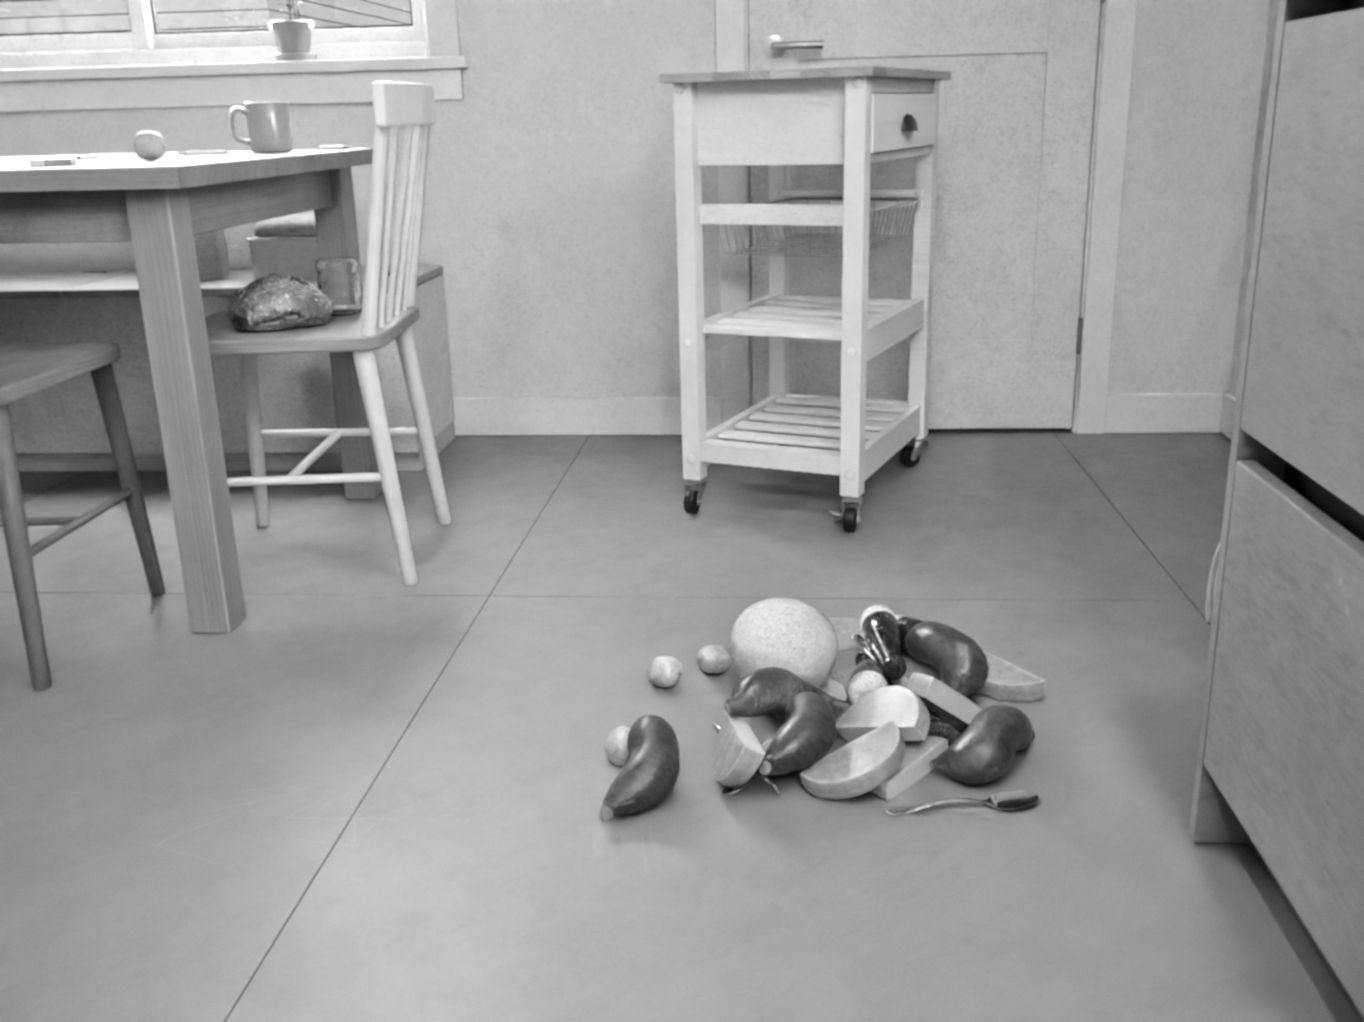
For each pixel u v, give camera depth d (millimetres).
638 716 1743
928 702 1628
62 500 2827
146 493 2864
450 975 1226
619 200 3107
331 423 2953
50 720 1776
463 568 2335
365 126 3103
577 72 3024
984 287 3104
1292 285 1133
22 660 1979
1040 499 2655
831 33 2952
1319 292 1075
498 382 3271
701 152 2421
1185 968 1209
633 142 3062
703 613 2096
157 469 3044
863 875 1369
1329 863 1054
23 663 1968
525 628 2053
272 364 2922
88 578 2332
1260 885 1334
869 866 1385
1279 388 1163
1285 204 1149
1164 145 2965
